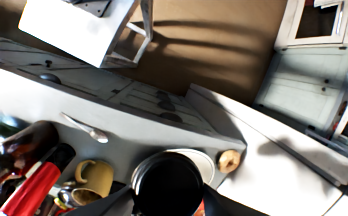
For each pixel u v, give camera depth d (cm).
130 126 27.3
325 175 16.0
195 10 96.9
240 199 33.1
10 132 17.6
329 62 62.7
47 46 79.4
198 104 87.0
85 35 24.6
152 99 61.1
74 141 25.6
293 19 93.0
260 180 29.9
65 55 87.0
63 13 21.1
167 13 94.0
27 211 9.9
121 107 27.6
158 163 9.0
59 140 24.6
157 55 105.6
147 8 38.4
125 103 40.9
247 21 108.1
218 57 116.6
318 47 71.7
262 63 128.5
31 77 19.7
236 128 46.9
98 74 70.4
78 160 27.5
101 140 26.1
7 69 16.8
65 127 24.0
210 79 123.0
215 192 8.3
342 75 52.6
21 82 18.0
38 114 21.3
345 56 50.4
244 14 104.9
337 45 55.0
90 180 21.7
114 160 29.5
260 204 26.5
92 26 24.3
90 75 60.2
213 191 8.5
